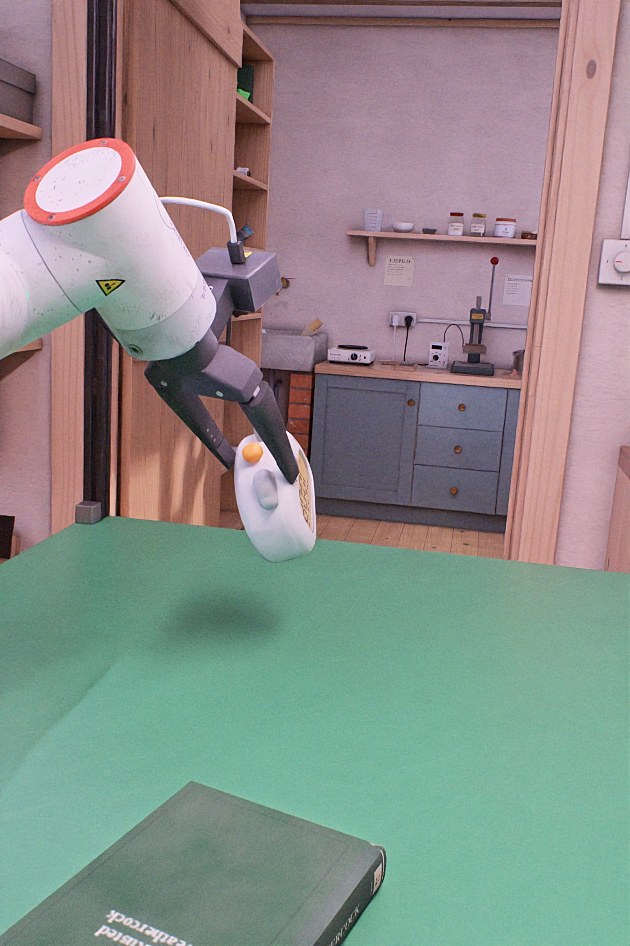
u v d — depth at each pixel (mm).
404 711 795
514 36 4397
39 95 1838
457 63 4466
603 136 1648
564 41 1716
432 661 905
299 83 4619
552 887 572
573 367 1734
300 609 1024
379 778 686
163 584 1078
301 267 4795
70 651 876
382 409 4323
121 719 751
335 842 561
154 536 1269
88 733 725
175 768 682
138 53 1942
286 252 4794
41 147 1858
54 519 1993
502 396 4203
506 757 728
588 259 1692
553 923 540
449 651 932
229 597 1048
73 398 1931
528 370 1844
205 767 686
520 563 1248
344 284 4771
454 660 910
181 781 665
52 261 594
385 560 1224
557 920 542
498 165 4522
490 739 755
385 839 611
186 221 2390
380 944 514
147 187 602
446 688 846
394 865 584
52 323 623
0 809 618
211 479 2903
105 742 713
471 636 976
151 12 1996
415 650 929
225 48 2555
